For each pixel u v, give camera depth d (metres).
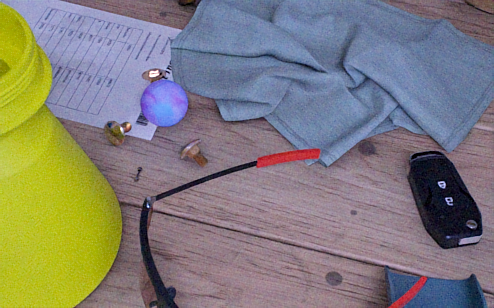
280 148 0.668
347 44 0.732
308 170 0.655
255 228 0.618
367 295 0.589
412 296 0.552
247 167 0.608
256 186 0.642
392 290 0.558
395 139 0.680
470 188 0.653
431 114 0.675
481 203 0.645
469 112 0.701
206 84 0.696
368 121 0.671
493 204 0.645
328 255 0.607
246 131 0.677
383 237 0.620
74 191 0.533
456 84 0.721
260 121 0.684
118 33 0.739
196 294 0.581
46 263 0.529
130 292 0.579
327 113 0.687
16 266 0.519
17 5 0.753
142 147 0.660
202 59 0.721
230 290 0.585
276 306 0.579
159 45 0.732
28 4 0.754
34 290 0.533
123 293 0.579
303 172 0.654
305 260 0.603
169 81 0.659
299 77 0.680
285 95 0.702
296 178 0.650
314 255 0.607
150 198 0.573
